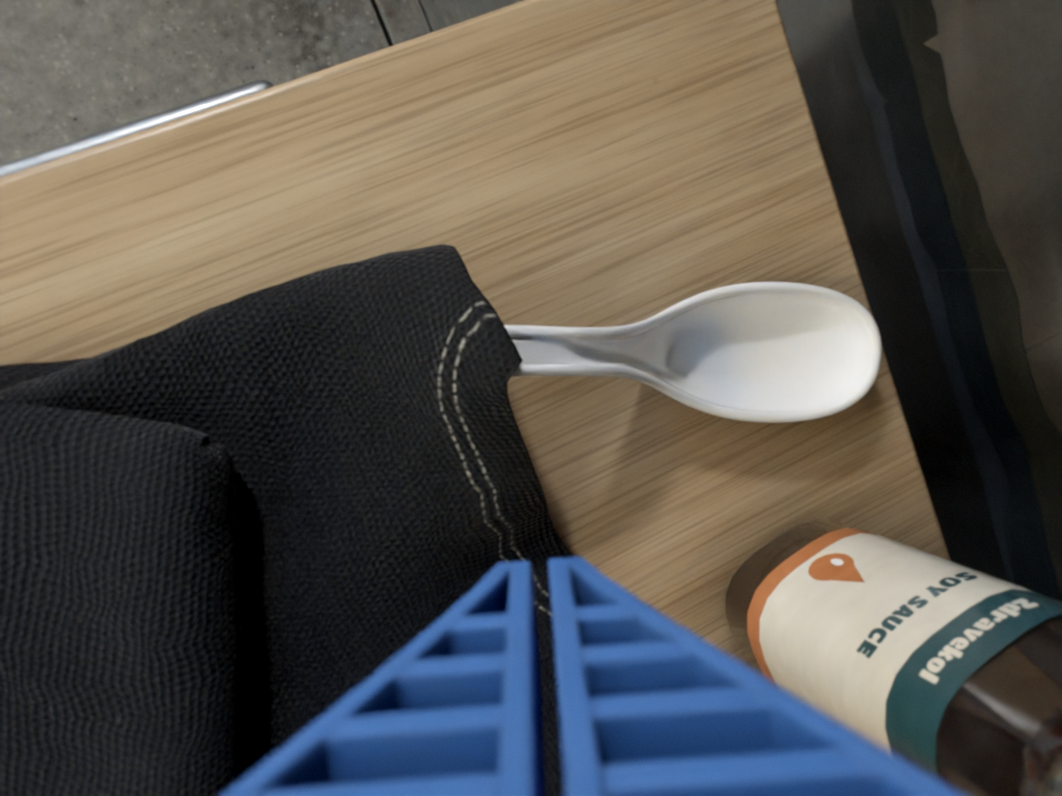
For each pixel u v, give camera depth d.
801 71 0.403
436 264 0.197
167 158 0.211
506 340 0.188
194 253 0.215
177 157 0.211
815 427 0.274
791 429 0.272
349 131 0.223
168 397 0.204
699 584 0.268
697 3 0.247
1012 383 0.361
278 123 0.217
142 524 0.187
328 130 0.221
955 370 0.396
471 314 0.191
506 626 0.076
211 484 0.191
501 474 0.219
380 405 0.212
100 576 0.188
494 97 0.233
